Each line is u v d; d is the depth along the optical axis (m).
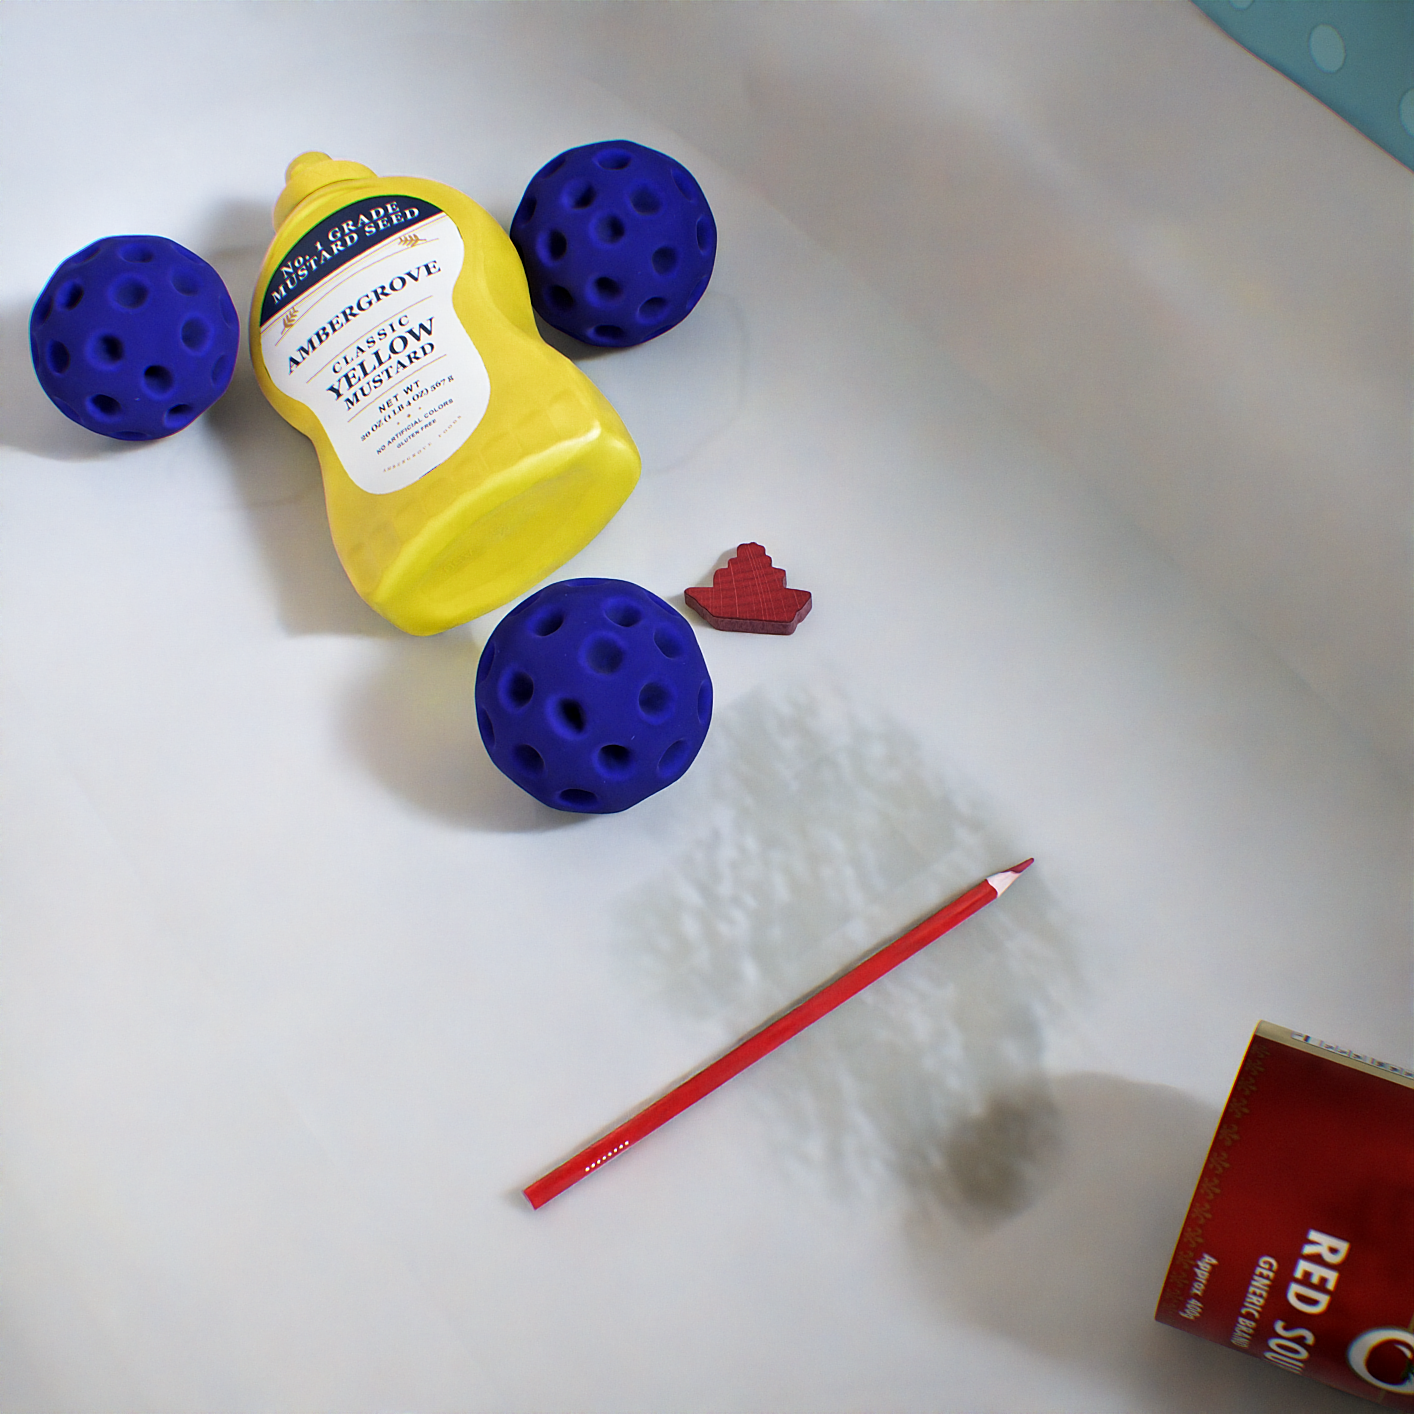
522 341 0.751
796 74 0.893
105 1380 0.583
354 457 0.757
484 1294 0.649
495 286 0.773
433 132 0.900
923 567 0.774
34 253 0.880
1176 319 0.801
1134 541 0.774
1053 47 0.816
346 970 0.707
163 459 0.820
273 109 0.914
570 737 0.682
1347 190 0.734
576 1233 0.657
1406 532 0.750
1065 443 0.797
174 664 0.772
